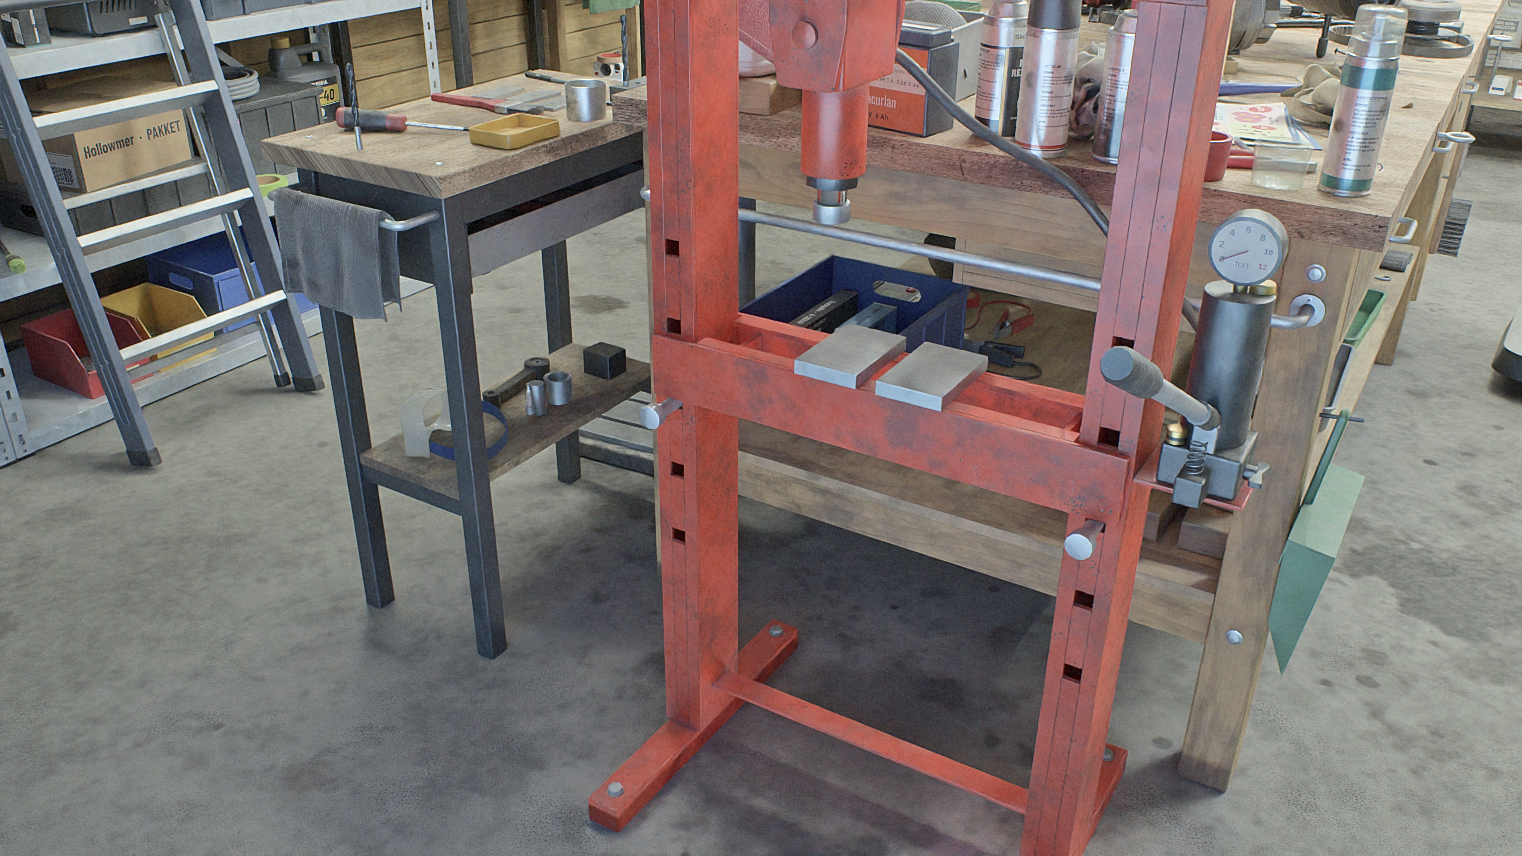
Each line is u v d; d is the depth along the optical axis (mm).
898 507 1847
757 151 1747
